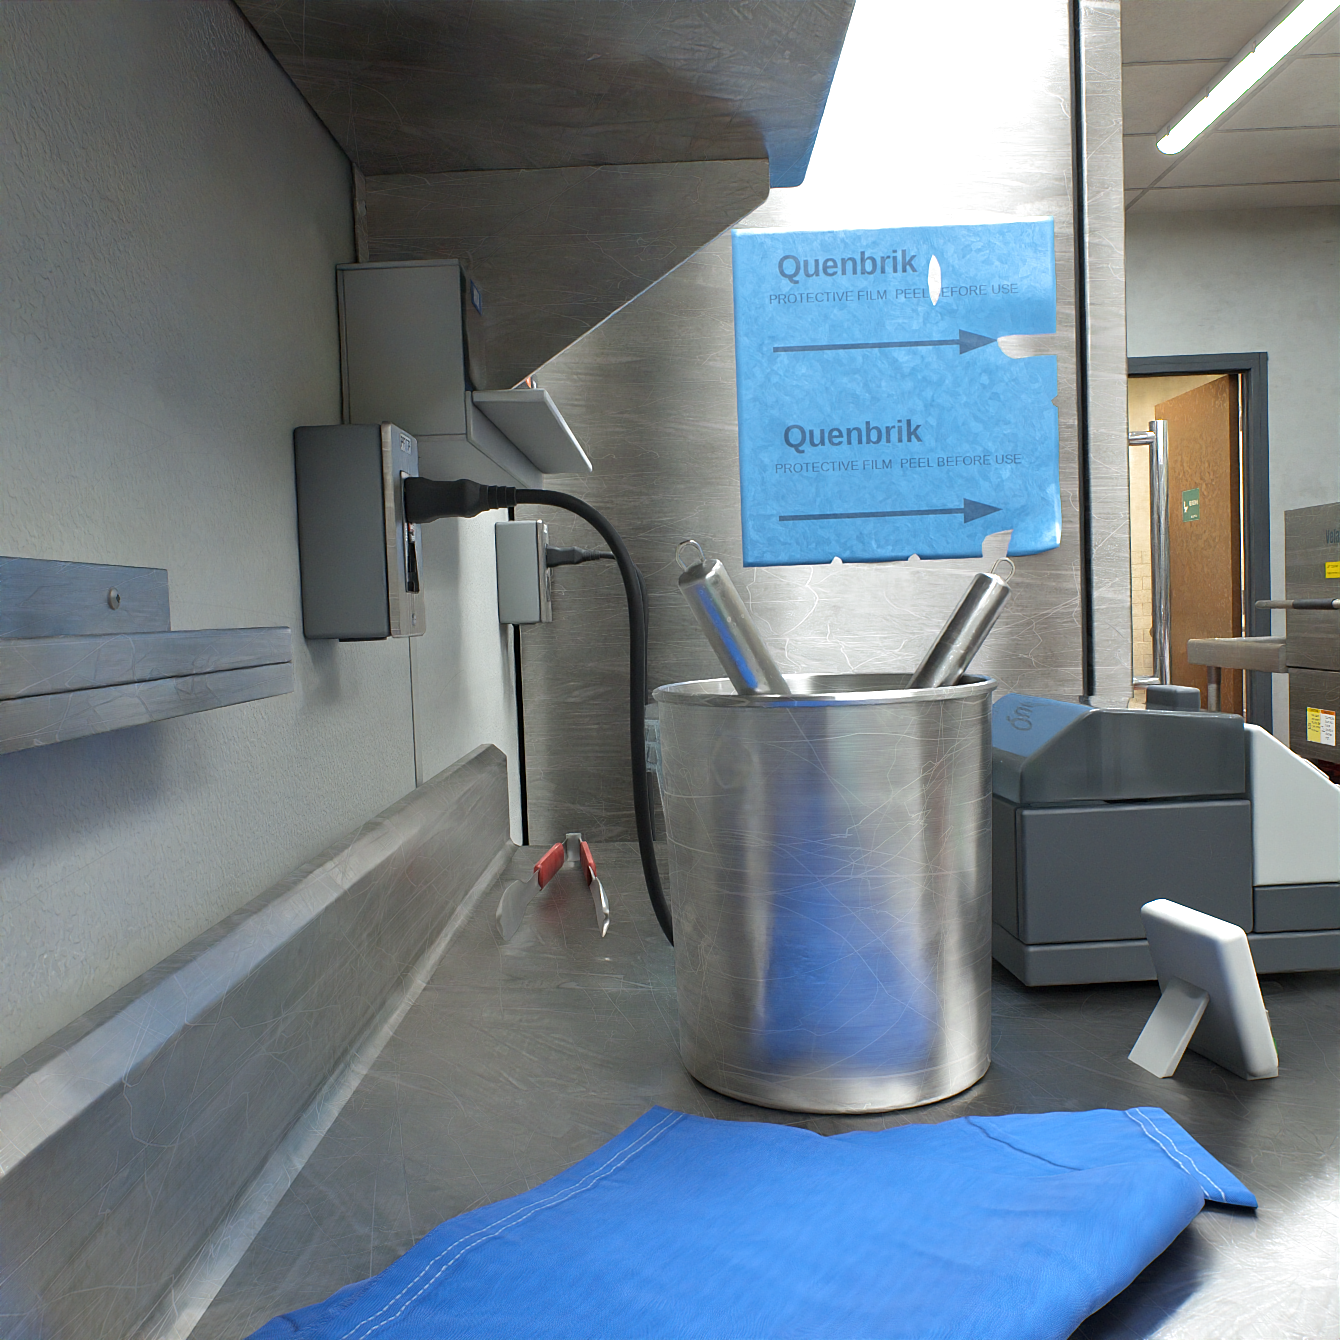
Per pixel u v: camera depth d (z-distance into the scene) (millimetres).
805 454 1499
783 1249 415
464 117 738
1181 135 4340
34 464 398
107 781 440
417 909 789
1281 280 5444
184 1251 416
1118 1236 394
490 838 1091
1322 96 4217
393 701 879
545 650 1516
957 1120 523
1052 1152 490
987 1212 428
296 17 609
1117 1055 603
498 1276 399
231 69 595
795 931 540
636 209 826
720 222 826
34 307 402
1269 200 5329
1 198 384
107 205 457
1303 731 3792
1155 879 693
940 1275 382
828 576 1506
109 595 437
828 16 629
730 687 673
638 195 826
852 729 530
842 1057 541
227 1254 440
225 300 575
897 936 539
